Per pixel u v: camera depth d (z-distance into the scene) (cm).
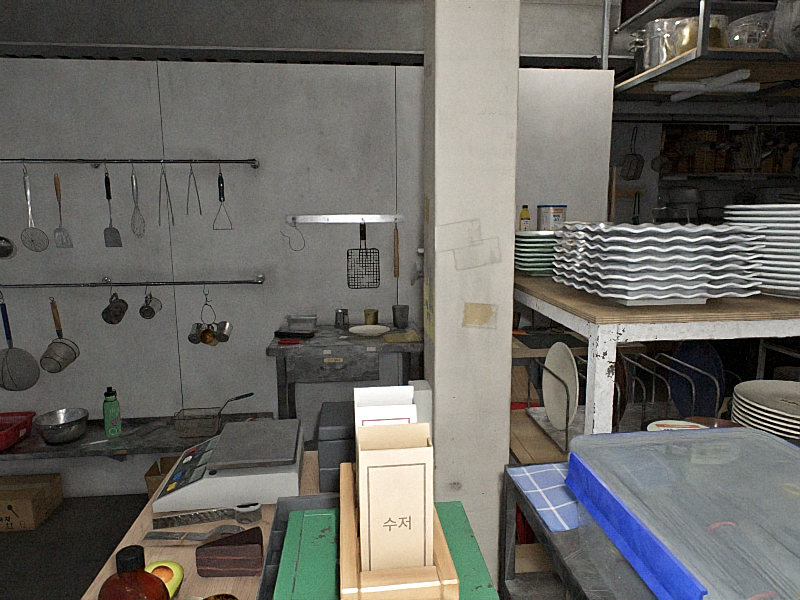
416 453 40.5
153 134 260.3
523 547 150.6
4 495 256.6
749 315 78.6
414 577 40.4
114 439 261.5
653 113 459.0
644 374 493.4
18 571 226.2
